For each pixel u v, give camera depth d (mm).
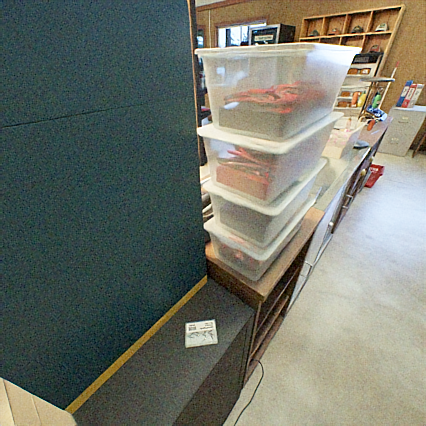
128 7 227
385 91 3619
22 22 175
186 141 361
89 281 319
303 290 1555
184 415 418
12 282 241
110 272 343
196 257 532
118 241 332
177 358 473
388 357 1199
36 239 243
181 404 409
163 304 497
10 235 223
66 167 239
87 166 256
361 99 1232
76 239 279
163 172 349
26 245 238
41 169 222
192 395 420
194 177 412
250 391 1089
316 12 3807
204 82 2959
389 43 3216
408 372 1140
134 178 311
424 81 3346
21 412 405
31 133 206
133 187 316
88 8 203
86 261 302
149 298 448
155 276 435
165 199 375
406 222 2159
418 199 2497
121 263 353
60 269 278
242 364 731
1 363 266
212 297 592
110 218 306
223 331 517
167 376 446
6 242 223
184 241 467
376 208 2368
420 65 3298
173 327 528
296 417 1007
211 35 5287
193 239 491
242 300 609
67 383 362
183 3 270
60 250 269
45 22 185
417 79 3385
